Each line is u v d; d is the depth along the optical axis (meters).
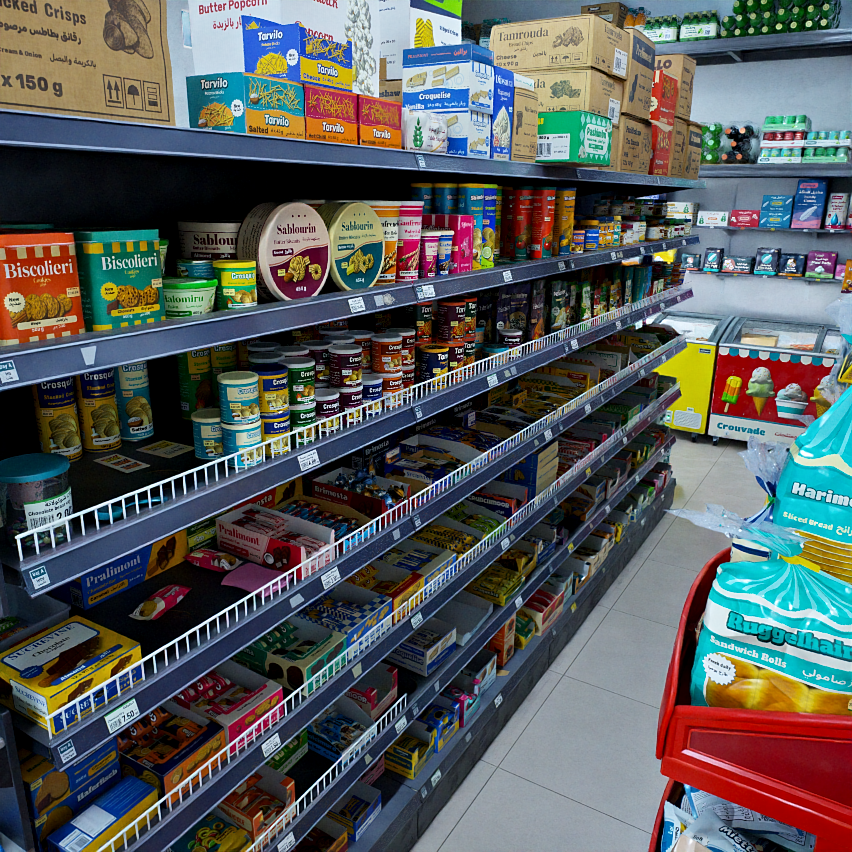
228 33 1.548
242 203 1.827
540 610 2.975
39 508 1.064
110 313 1.094
